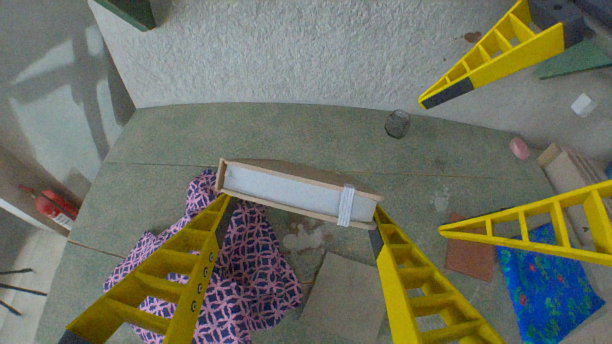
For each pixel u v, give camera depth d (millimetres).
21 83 660
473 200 381
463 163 441
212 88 491
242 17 356
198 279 74
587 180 344
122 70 417
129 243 301
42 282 841
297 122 482
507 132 539
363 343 241
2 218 1032
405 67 432
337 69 453
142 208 342
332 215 103
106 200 343
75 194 1007
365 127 485
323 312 260
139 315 52
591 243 335
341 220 99
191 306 66
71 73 1018
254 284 253
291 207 102
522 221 59
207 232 93
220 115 490
